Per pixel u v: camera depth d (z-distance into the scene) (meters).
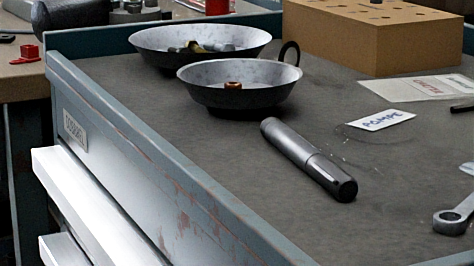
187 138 0.679
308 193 0.573
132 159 0.682
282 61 0.842
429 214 0.539
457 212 0.518
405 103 0.769
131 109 0.752
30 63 1.063
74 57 0.931
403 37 0.857
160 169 0.627
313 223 0.527
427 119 0.725
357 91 0.806
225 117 0.730
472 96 0.791
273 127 0.655
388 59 0.855
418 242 0.501
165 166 0.614
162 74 0.865
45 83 1.025
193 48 0.881
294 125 0.709
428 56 0.879
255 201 0.560
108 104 0.727
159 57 0.832
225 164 0.624
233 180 0.595
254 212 0.515
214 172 0.609
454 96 0.788
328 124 0.712
